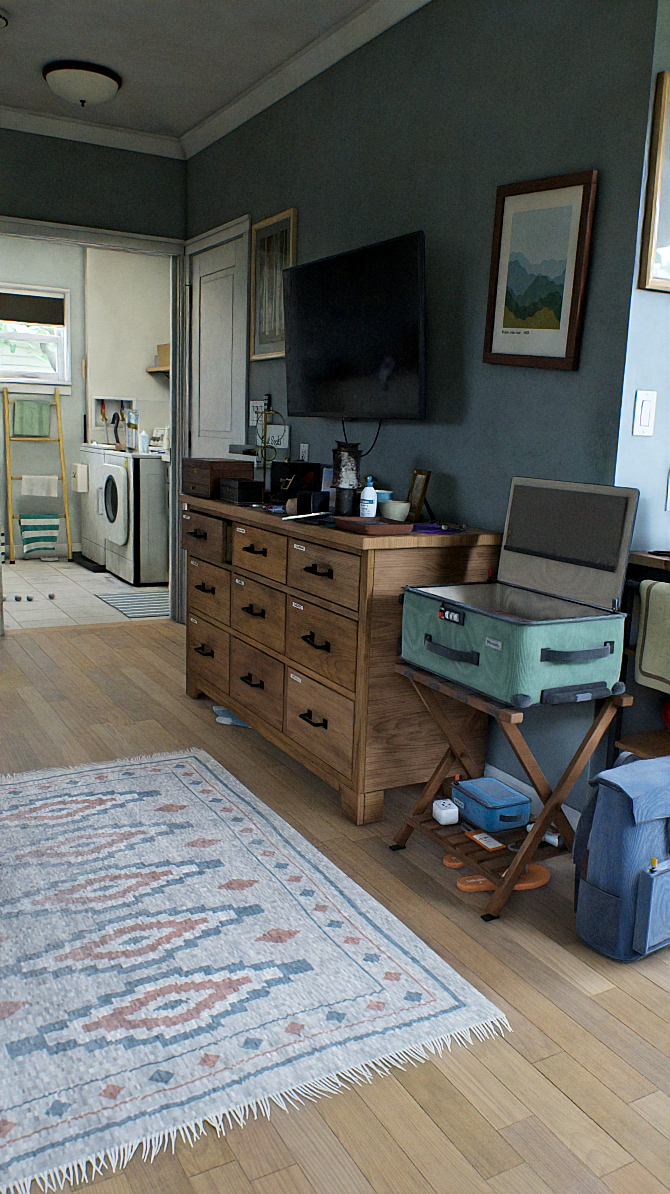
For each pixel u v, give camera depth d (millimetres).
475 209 2890
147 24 3494
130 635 5082
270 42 3618
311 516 2864
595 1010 1926
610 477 2465
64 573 6985
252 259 4284
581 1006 1937
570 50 2500
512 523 2629
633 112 2325
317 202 3766
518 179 2710
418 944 2137
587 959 2112
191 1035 1792
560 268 2546
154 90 4196
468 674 2303
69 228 4758
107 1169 1472
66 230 4760
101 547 7151
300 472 3700
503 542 2672
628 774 2103
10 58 3881
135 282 7580
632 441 2457
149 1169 1475
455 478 3063
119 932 2140
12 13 3443
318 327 3427
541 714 2761
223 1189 1442
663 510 2559
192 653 3921
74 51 3780
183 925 2180
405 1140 1555
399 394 3014
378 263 3023
